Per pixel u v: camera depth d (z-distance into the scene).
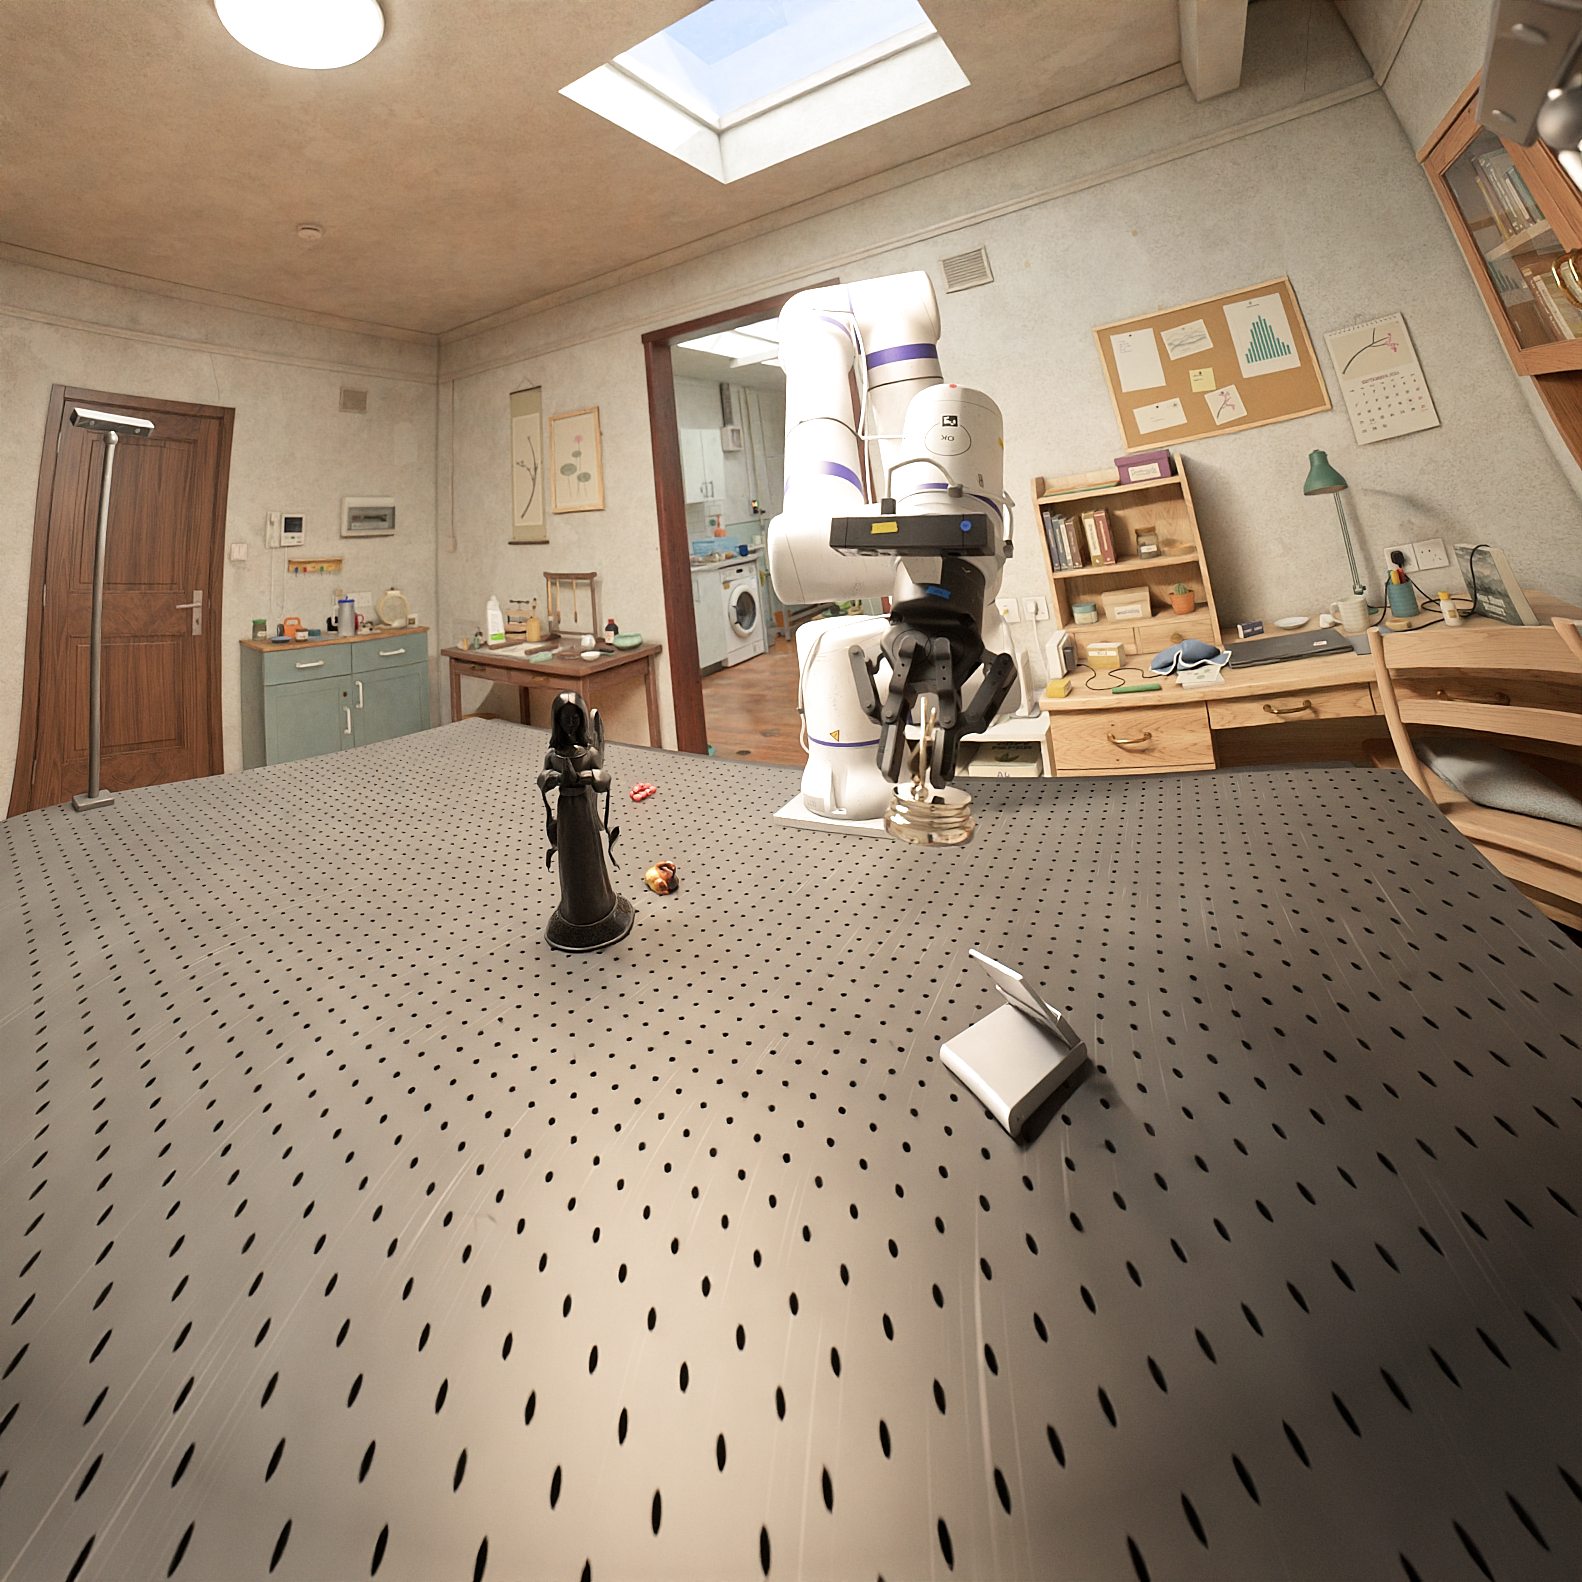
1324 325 1.900
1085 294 2.419
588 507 3.581
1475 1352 0.304
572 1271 0.316
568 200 2.995
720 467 6.667
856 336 1.179
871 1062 0.413
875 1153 0.350
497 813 1.008
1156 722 1.457
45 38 1.646
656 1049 0.447
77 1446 0.315
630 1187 0.344
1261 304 2.037
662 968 0.569
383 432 4.293
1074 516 2.221
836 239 3.137
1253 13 2.255
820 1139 0.360
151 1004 0.492
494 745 1.380
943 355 2.692
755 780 1.101
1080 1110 0.361
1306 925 0.469
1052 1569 0.260
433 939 0.619
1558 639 0.991
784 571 0.686
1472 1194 0.339
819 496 0.750
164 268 3.266
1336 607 1.653
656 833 0.917
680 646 3.067
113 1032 0.470
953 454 0.595
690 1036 0.461
